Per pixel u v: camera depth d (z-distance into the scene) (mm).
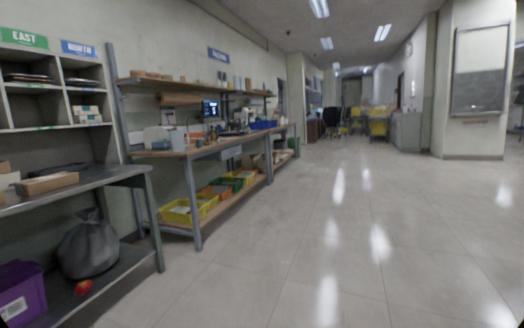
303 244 1844
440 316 1146
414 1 3847
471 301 1217
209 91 3177
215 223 2315
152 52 2263
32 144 1387
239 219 2368
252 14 3910
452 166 3685
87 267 1315
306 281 1441
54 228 1514
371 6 3918
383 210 2329
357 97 17800
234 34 3852
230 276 1535
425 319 1136
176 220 2000
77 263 1303
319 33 5153
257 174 3412
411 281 1381
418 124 4811
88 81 1426
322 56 7480
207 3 3129
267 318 1201
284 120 4314
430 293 1286
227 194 2521
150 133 1995
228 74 3665
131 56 2046
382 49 7052
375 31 5262
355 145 6299
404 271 1466
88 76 1568
